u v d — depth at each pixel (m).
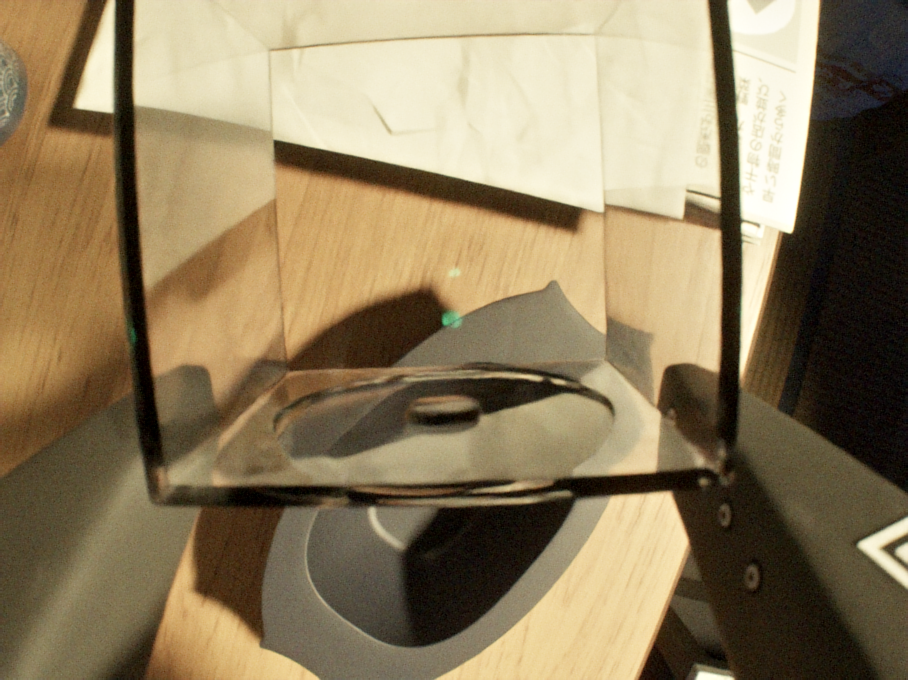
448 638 0.270
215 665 0.343
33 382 0.339
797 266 1.081
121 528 0.079
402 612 0.298
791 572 0.070
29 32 0.331
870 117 1.046
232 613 0.341
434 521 0.333
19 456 0.340
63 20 0.331
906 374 1.084
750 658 0.076
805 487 0.081
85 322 0.337
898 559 0.066
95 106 0.279
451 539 0.333
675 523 0.336
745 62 0.274
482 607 0.277
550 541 0.268
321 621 0.270
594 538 0.337
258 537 0.339
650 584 0.337
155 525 0.090
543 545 0.271
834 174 1.073
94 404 0.338
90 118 0.333
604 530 0.337
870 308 1.081
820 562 0.068
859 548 0.069
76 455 0.087
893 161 1.008
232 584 0.341
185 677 0.344
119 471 0.085
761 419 0.096
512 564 0.285
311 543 0.278
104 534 0.075
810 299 1.082
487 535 0.319
